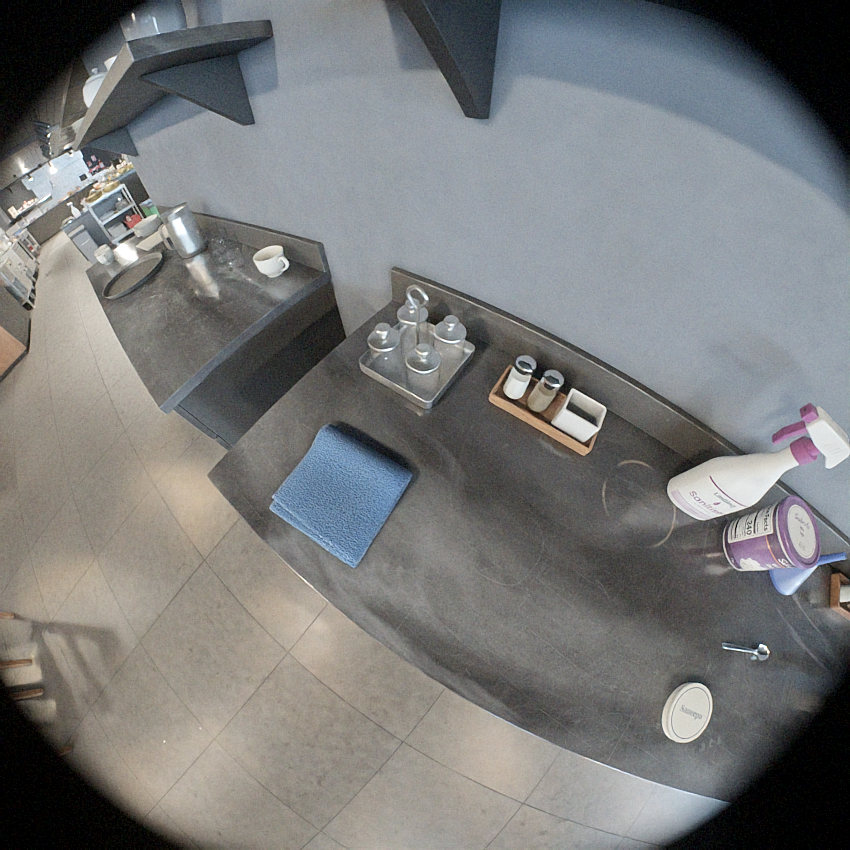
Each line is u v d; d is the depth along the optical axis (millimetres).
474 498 397
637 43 116
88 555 1013
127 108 359
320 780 641
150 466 1314
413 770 686
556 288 390
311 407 472
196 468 1323
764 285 195
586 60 152
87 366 1747
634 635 287
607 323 377
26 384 1676
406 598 329
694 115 137
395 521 380
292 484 393
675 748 189
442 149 315
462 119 268
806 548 211
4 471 1190
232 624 957
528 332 466
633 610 305
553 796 587
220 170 587
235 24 189
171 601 971
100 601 903
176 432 1431
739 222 177
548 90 195
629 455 427
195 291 674
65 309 2330
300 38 235
